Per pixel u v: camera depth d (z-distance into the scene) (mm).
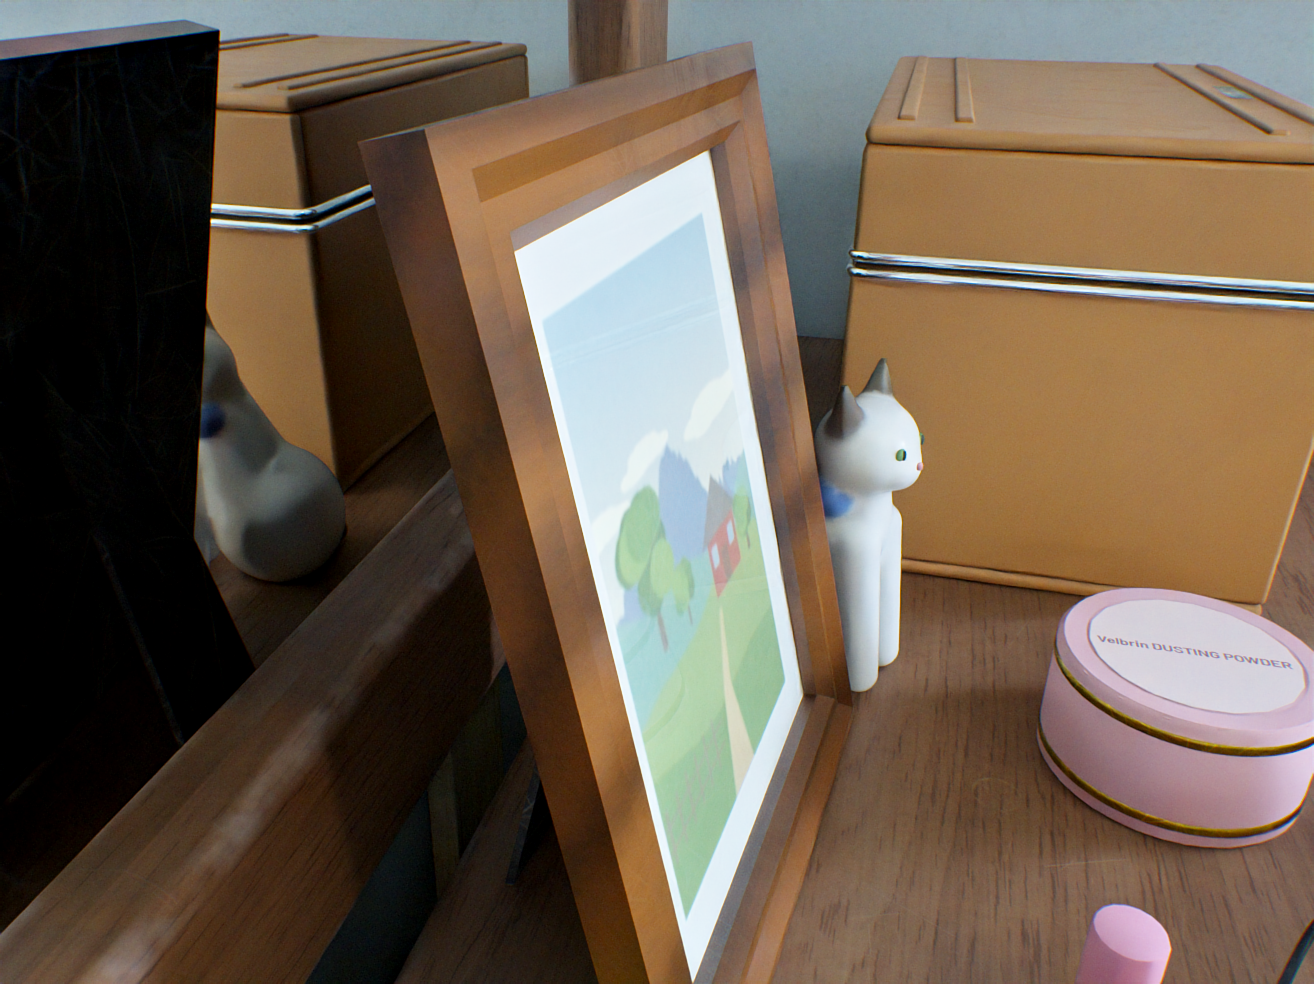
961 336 481
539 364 208
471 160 184
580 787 224
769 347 358
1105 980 279
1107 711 375
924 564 534
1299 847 378
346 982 455
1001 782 405
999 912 351
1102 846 377
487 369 189
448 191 179
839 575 431
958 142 447
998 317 473
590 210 243
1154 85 590
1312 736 361
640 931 237
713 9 854
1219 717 361
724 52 316
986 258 464
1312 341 447
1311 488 630
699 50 869
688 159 302
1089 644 398
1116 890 360
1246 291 448
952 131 447
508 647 214
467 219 183
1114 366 470
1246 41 778
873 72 845
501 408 192
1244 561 493
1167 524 494
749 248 346
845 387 399
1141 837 381
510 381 194
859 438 403
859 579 426
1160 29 787
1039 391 483
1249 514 483
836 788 401
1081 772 392
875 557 425
